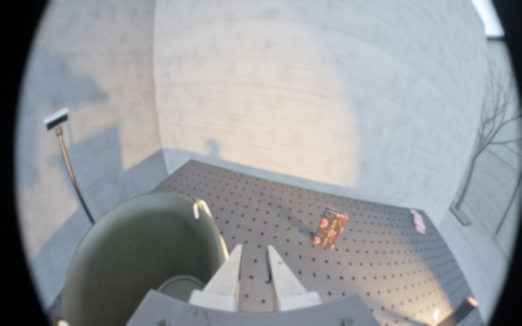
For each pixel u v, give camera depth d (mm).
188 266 287
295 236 475
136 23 518
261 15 608
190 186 624
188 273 297
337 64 634
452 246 810
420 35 386
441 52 345
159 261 247
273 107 800
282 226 510
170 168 1191
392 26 449
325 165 869
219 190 636
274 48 671
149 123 918
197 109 897
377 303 250
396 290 261
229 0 589
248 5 592
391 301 239
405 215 562
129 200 193
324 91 706
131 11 432
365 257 392
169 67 806
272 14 597
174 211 236
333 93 698
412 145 663
